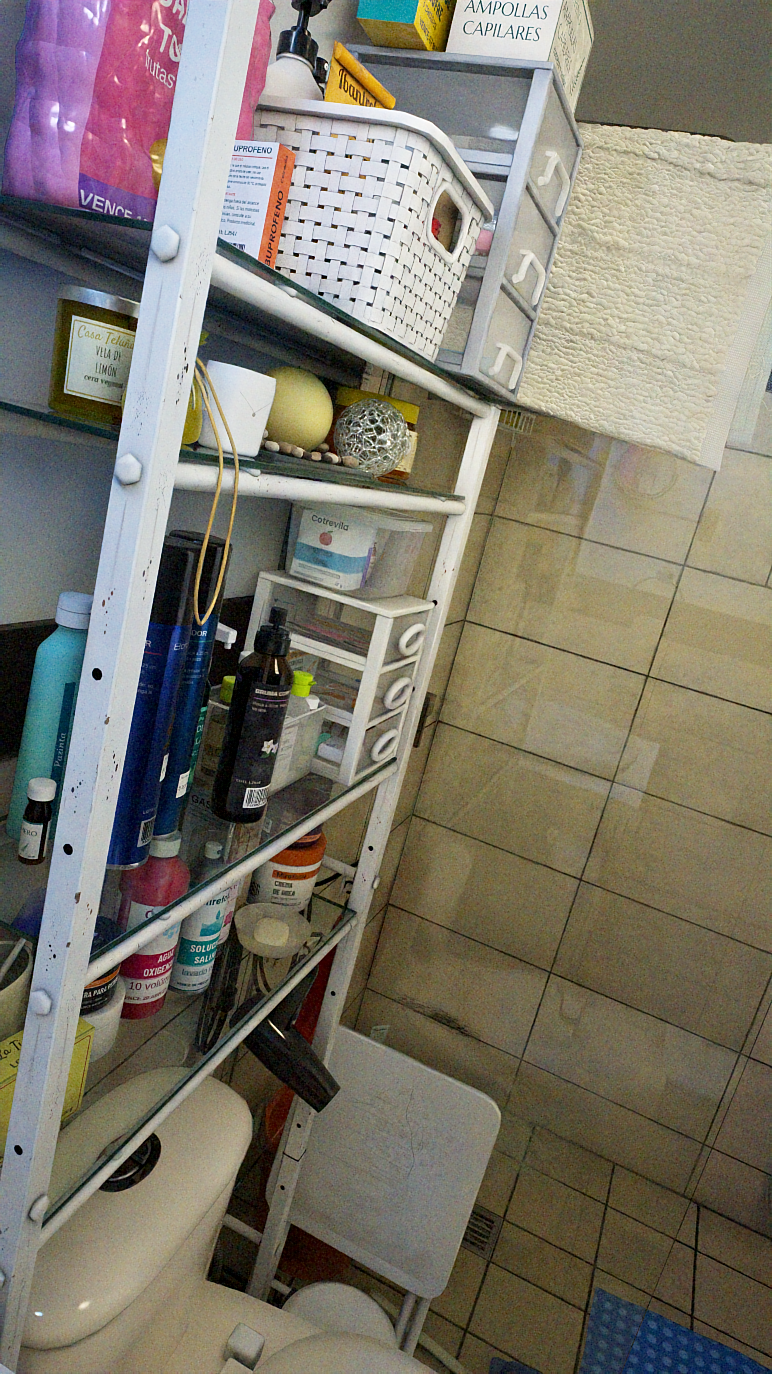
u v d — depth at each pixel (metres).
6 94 0.567
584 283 1.097
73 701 0.685
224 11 0.414
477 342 0.828
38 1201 0.597
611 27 1.264
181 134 0.431
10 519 0.682
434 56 0.804
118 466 0.466
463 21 0.809
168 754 0.696
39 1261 0.830
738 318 1.043
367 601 0.958
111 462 0.769
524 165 0.789
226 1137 1.030
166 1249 0.886
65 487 0.726
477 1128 1.317
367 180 0.635
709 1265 1.882
